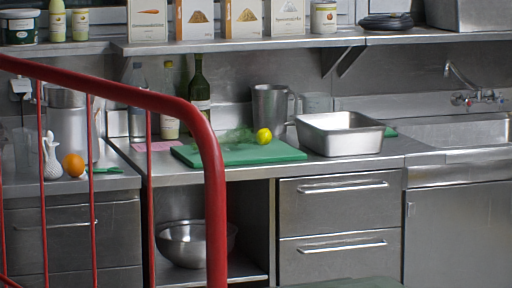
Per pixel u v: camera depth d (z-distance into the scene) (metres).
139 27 4.390
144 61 4.647
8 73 4.501
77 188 3.948
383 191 4.284
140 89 1.405
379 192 4.280
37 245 3.951
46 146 3.944
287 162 4.192
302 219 4.211
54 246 3.969
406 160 4.286
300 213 4.204
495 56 5.096
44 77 1.596
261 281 4.328
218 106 4.745
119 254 4.042
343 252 4.282
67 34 4.549
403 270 4.372
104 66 4.605
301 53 4.832
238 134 4.681
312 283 2.859
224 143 4.263
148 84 4.669
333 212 4.241
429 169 4.345
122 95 1.422
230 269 4.317
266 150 4.289
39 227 3.903
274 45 4.433
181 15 4.448
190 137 4.631
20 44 4.353
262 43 4.418
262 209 4.260
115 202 4.004
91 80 1.492
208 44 4.358
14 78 4.512
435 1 4.800
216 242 1.300
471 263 4.449
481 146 4.433
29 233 3.935
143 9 4.381
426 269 4.396
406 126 4.826
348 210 4.257
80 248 3.997
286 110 4.667
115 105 4.645
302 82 4.857
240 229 4.528
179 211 4.786
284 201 4.178
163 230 4.425
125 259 4.051
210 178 1.287
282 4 4.552
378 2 4.892
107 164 4.181
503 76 5.125
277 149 4.305
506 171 4.444
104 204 3.994
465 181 4.399
